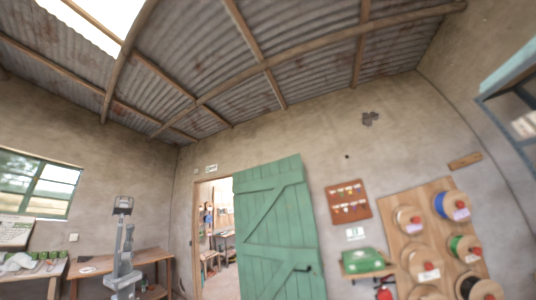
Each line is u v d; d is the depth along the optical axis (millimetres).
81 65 613
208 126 1937
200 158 2089
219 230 2903
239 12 611
